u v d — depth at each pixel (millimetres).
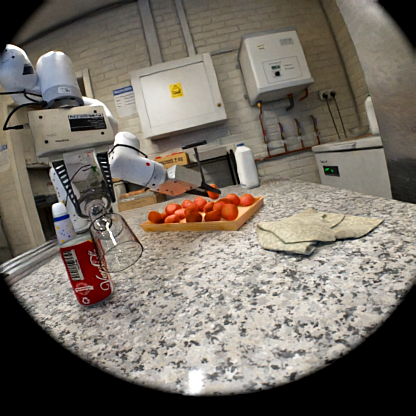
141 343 218
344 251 313
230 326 223
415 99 529
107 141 389
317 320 197
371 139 1023
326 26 1855
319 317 200
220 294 290
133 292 343
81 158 875
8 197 1900
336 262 291
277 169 1882
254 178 1101
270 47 1507
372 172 1076
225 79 1870
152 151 1885
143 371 174
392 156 686
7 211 1903
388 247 281
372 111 1130
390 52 565
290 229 387
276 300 248
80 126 368
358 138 1223
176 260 442
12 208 1902
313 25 1856
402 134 619
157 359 190
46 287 409
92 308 309
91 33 1867
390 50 562
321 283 255
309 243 342
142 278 390
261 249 401
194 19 1861
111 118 640
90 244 331
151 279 379
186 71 1680
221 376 157
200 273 364
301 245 339
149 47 1828
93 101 674
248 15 1858
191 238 561
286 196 766
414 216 338
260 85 1512
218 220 599
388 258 256
